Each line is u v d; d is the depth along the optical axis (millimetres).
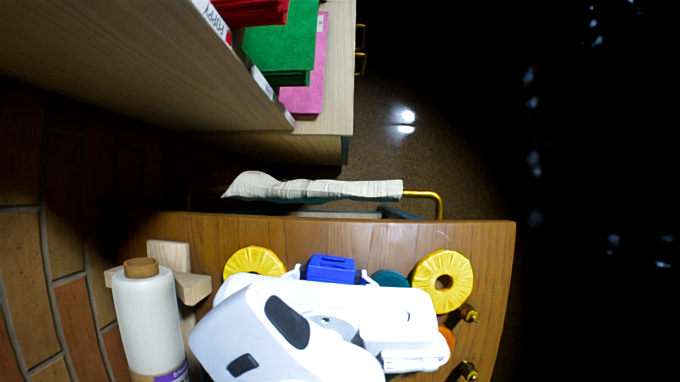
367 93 1209
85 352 229
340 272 263
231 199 814
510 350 1238
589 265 1243
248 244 311
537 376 1246
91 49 135
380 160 1214
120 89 221
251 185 400
